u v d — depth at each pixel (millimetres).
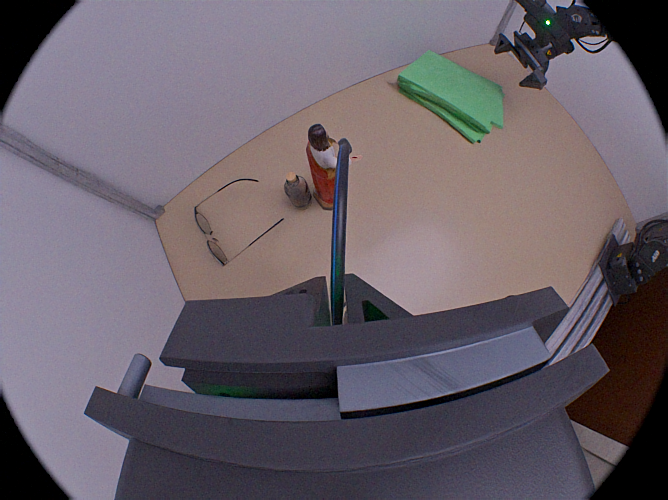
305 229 436
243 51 284
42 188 169
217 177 474
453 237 413
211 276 434
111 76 178
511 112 458
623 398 273
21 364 77
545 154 430
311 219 439
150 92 246
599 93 299
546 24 161
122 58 169
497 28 452
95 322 198
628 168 327
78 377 136
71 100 155
